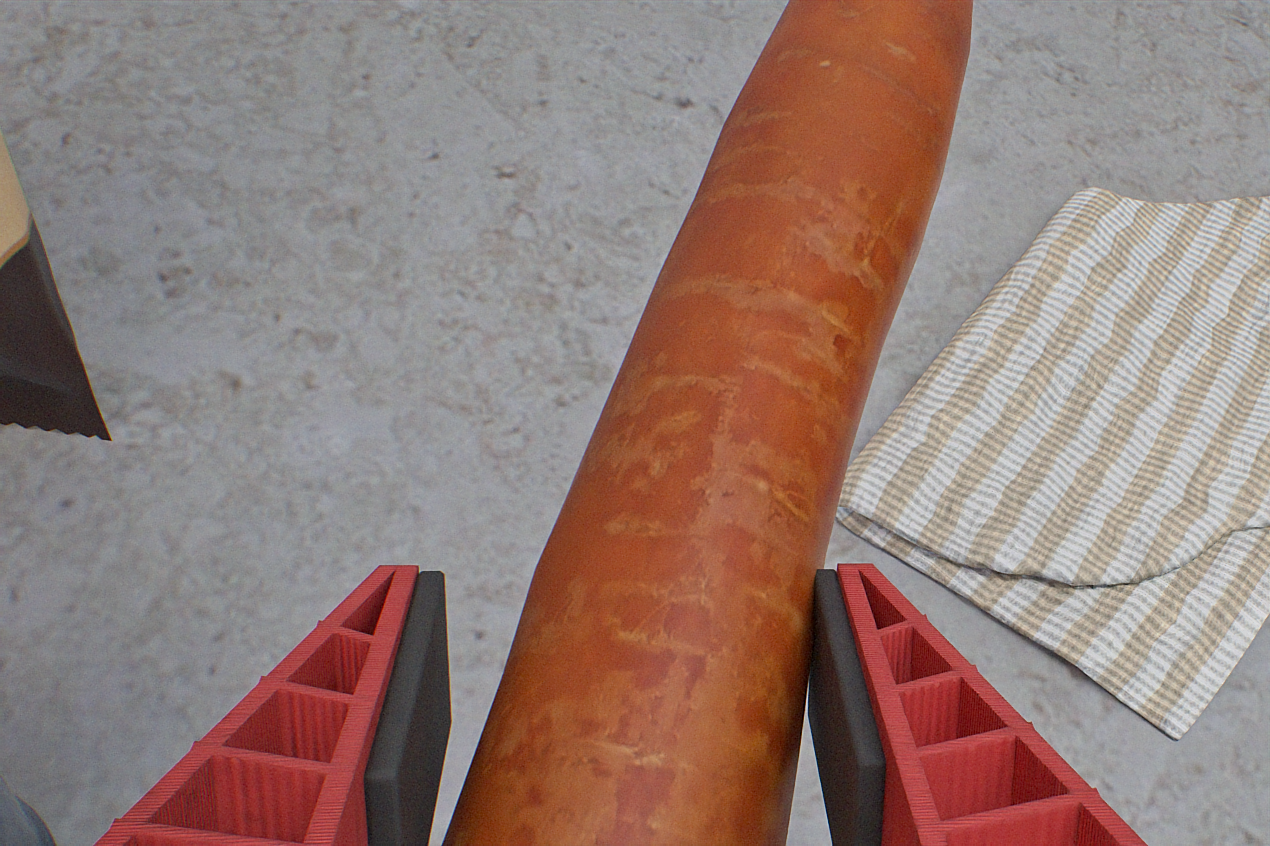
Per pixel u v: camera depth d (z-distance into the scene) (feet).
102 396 1.082
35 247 0.949
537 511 1.106
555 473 1.123
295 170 1.206
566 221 1.234
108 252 1.138
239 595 1.032
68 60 1.214
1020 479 1.166
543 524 1.102
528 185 1.244
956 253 1.298
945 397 1.187
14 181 0.914
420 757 0.404
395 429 1.115
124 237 1.147
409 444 1.111
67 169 1.166
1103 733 1.109
